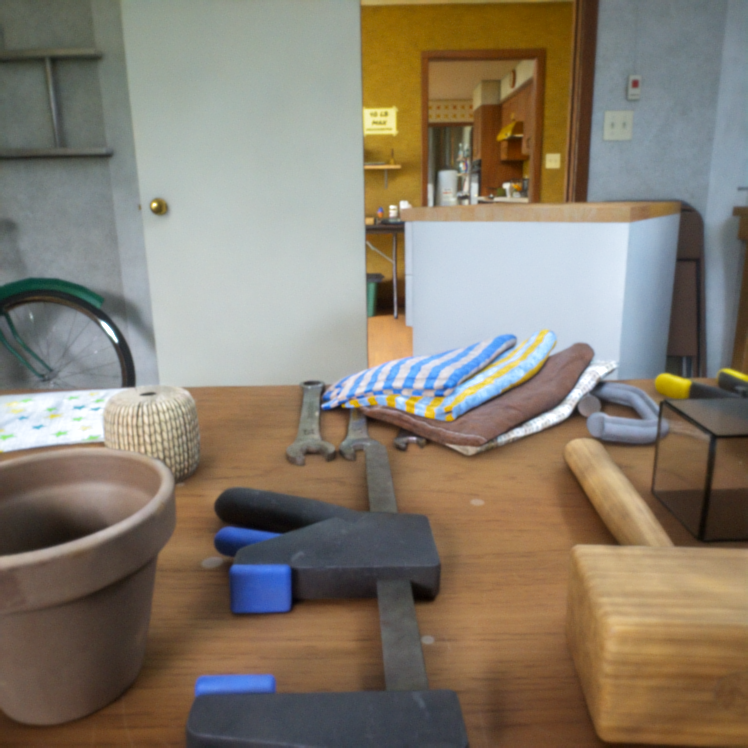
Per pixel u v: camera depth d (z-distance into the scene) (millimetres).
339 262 2677
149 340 2854
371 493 483
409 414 647
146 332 2845
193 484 539
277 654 337
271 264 2613
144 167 2416
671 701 263
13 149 2578
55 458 342
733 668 258
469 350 737
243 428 668
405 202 5219
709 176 2670
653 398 739
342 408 725
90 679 287
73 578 254
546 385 695
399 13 5244
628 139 2629
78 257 2763
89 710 295
